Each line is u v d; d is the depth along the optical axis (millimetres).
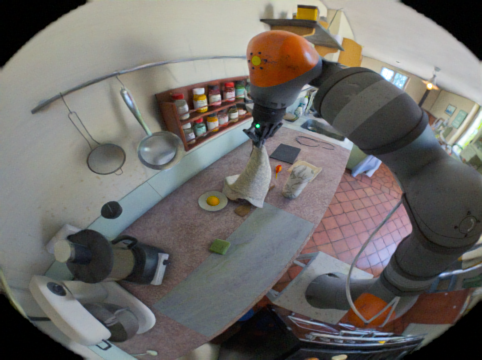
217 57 366
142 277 358
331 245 1324
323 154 976
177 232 597
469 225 52
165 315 331
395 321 475
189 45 294
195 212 667
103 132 319
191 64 366
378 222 1476
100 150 342
